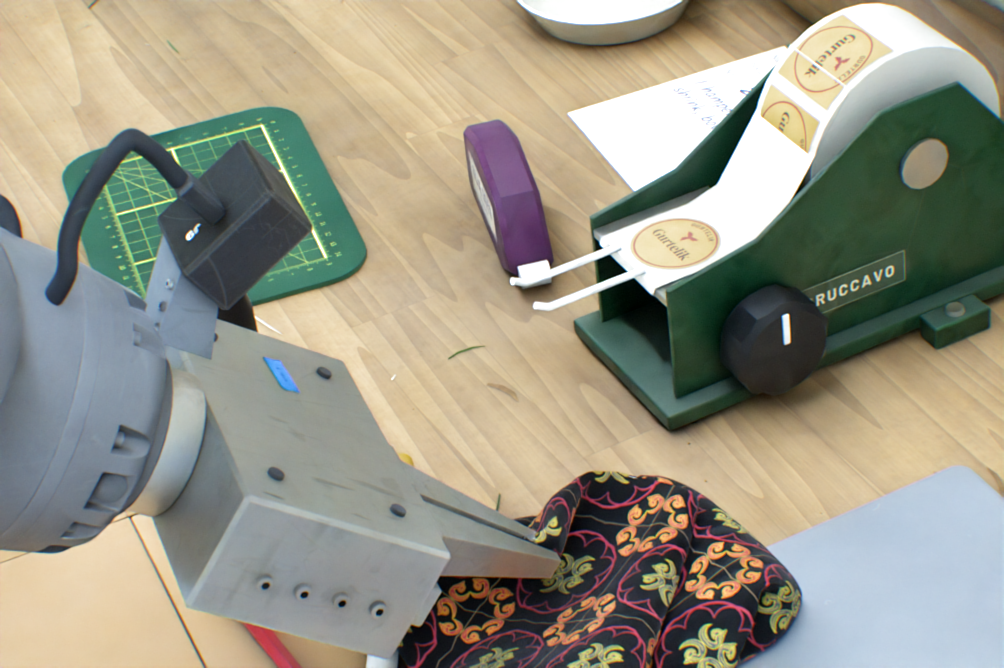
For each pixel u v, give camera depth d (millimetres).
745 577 953
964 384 1090
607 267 1122
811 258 1080
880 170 1073
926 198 1094
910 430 1069
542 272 1169
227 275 824
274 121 1337
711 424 1088
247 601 836
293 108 1352
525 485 1069
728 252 1078
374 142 1313
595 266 1120
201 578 826
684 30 1372
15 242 818
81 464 808
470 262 1212
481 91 1344
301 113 1347
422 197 1264
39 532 821
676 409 1080
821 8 1342
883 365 1107
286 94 1365
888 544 1008
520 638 966
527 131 1304
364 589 851
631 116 1301
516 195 1172
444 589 990
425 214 1251
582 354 1140
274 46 1411
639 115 1301
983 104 1082
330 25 1424
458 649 977
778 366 1068
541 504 1057
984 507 1019
